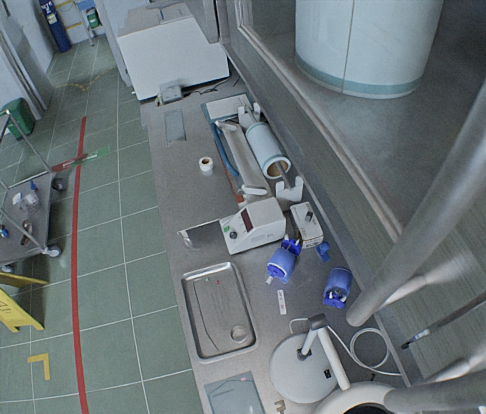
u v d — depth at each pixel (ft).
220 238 3.319
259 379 2.460
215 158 3.684
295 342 2.550
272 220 2.930
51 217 7.513
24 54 9.242
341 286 2.565
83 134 9.473
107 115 9.946
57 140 9.491
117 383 5.053
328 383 2.316
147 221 7.168
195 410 4.739
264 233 3.017
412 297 0.545
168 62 5.079
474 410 0.381
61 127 9.924
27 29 11.384
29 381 5.020
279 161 3.263
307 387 2.309
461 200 0.211
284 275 2.781
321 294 2.864
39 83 10.404
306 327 2.694
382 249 0.625
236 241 3.058
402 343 1.551
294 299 2.862
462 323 0.405
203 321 2.781
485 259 0.337
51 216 7.533
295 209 3.213
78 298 6.118
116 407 4.783
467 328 0.393
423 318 0.518
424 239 0.268
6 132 10.301
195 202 3.323
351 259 1.893
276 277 3.007
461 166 0.193
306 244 3.083
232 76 5.801
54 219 7.462
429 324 0.501
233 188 3.392
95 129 9.550
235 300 2.893
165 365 5.240
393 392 0.424
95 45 14.222
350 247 1.942
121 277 6.360
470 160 0.183
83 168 8.485
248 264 3.117
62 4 12.866
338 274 2.638
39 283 6.376
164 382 5.054
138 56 4.799
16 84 9.041
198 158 3.710
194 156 3.736
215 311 2.826
